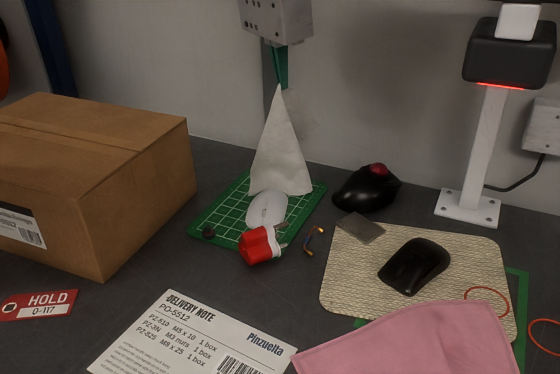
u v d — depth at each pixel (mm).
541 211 795
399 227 755
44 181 622
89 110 815
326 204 822
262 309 623
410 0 743
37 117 796
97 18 1057
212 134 1084
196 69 1006
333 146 949
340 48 835
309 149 980
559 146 719
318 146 966
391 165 912
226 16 906
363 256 699
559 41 683
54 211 621
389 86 831
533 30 388
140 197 709
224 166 943
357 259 693
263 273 680
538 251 707
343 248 715
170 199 787
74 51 1146
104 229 648
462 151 834
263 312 619
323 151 967
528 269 676
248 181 885
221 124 1055
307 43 859
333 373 540
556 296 632
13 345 587
